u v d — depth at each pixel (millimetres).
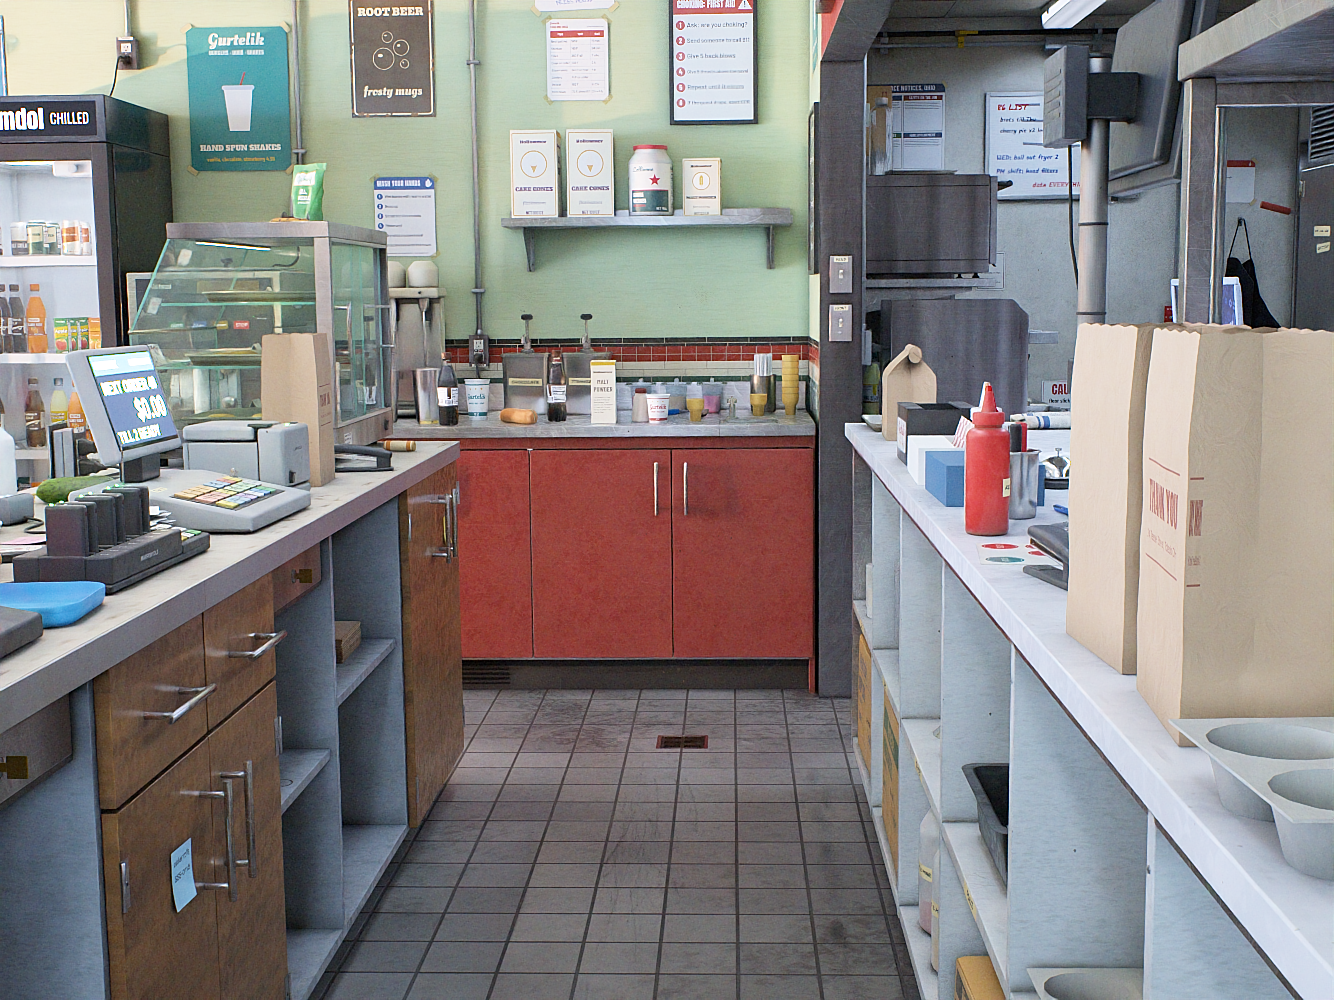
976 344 5202
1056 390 8817
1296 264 8653
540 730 4971
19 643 1770
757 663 5450
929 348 5209
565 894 3608
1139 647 1380
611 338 5980
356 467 3592
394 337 4205
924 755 2859
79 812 1915
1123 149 2241
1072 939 1881
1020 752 1856
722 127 5874
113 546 2198
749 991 3097
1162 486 1277
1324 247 6032
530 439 5324
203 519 2639
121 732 1943
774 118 5863
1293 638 1207
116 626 1911
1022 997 1876
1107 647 1485
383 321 4246
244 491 2827
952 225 5811
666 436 5277
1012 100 8625
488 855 3864
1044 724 1851
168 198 5927
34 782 1786
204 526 2640
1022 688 1846
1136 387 1417
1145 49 2191
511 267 5964
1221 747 1100
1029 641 1635
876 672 3722
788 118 5861
